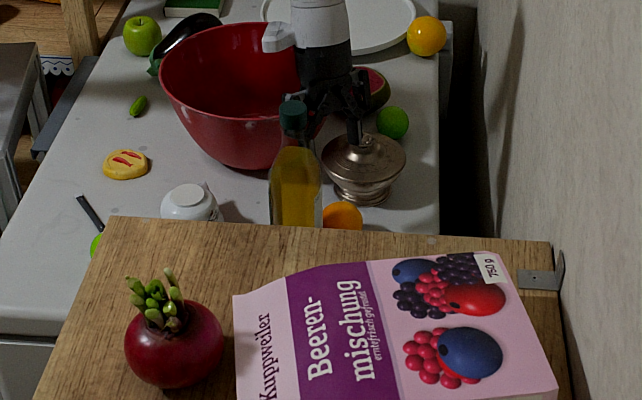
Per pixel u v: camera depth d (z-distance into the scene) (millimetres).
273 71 1527
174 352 743
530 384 699
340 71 1158
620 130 684
